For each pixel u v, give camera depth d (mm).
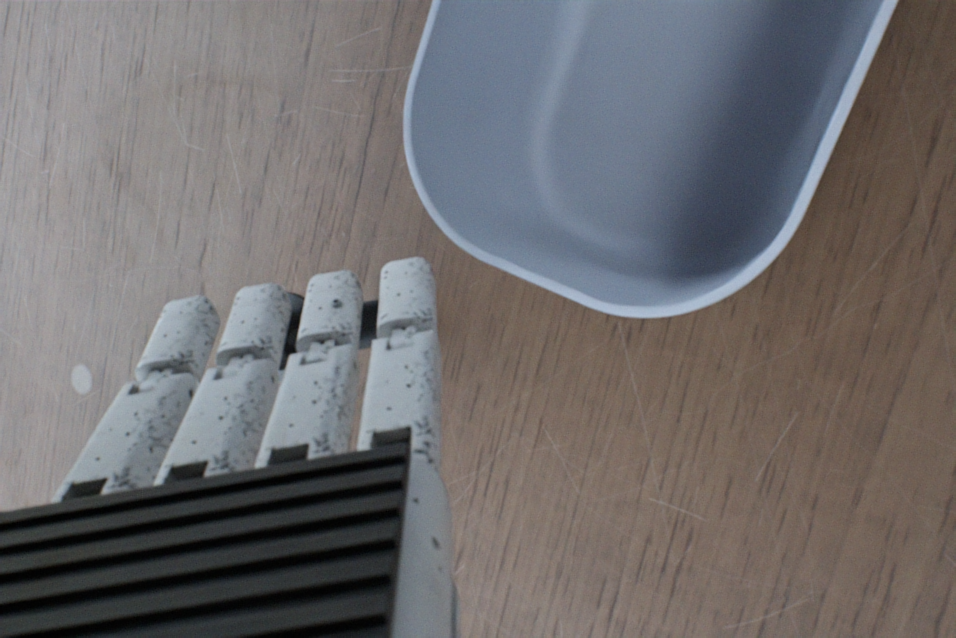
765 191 231
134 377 351
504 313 273
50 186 364
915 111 217
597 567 266
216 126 321
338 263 301
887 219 222
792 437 237
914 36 216
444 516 134
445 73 211
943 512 222
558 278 195
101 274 354
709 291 180
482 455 281
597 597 266
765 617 244
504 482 278
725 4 232
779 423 238
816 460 234
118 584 111
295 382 177
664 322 250
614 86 248
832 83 221
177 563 113
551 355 267
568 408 266
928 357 220
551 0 240
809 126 224
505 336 274
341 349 187
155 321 343
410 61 281
